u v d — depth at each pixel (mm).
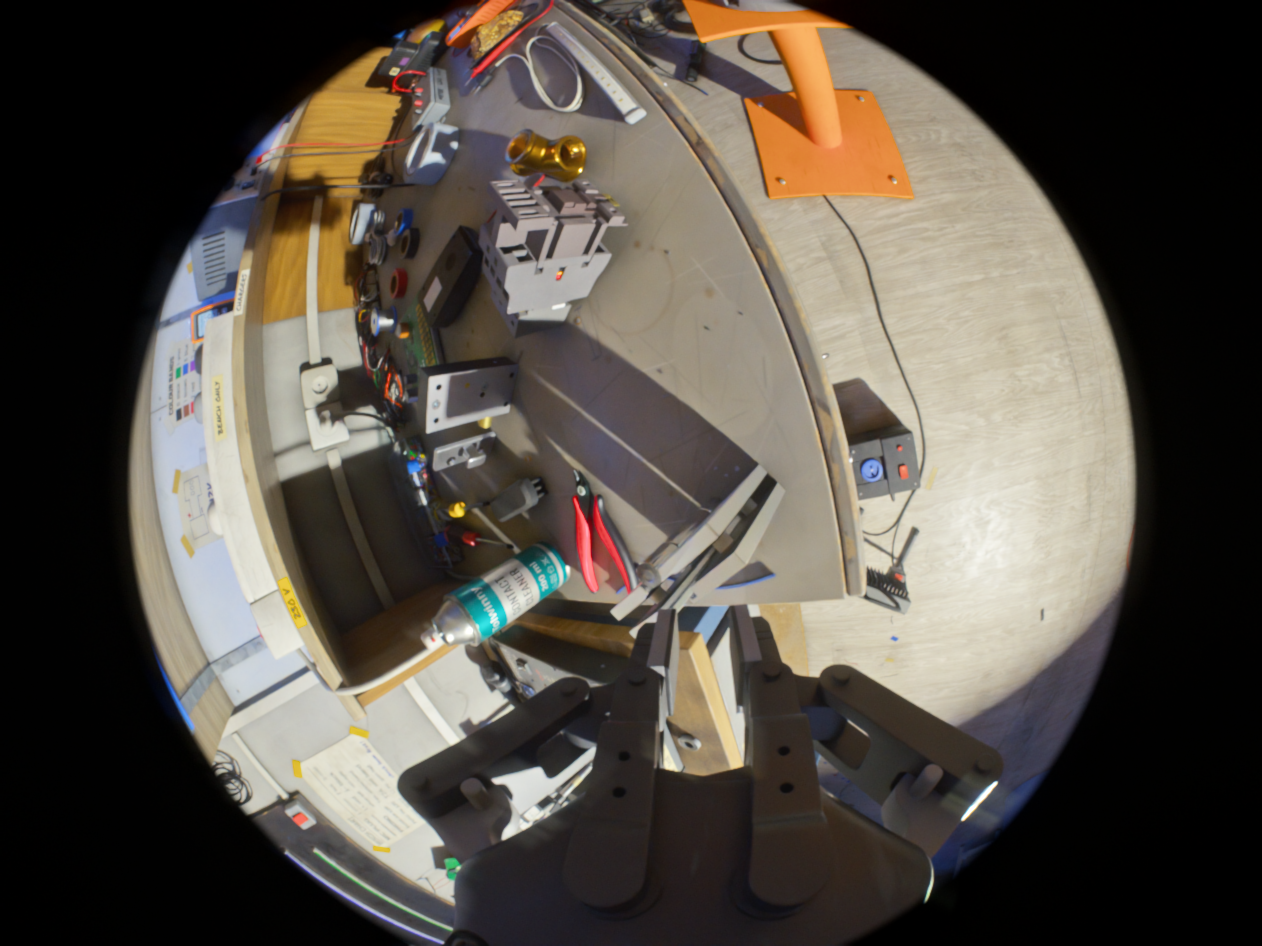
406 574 611
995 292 425
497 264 186
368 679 272
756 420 218
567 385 301
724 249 188
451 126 256
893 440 660
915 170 409
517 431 362
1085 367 256
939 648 779
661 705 82
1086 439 310
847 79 329
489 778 53
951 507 692
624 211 213
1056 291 258
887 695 56
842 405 821
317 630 237
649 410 263
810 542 221
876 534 859
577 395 298
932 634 792
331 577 478
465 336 369
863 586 206
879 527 848
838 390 814
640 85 150
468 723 620
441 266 310
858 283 675
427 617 439
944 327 570
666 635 105
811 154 560
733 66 488
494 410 340
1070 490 386
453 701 612
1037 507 489
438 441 488
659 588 212
